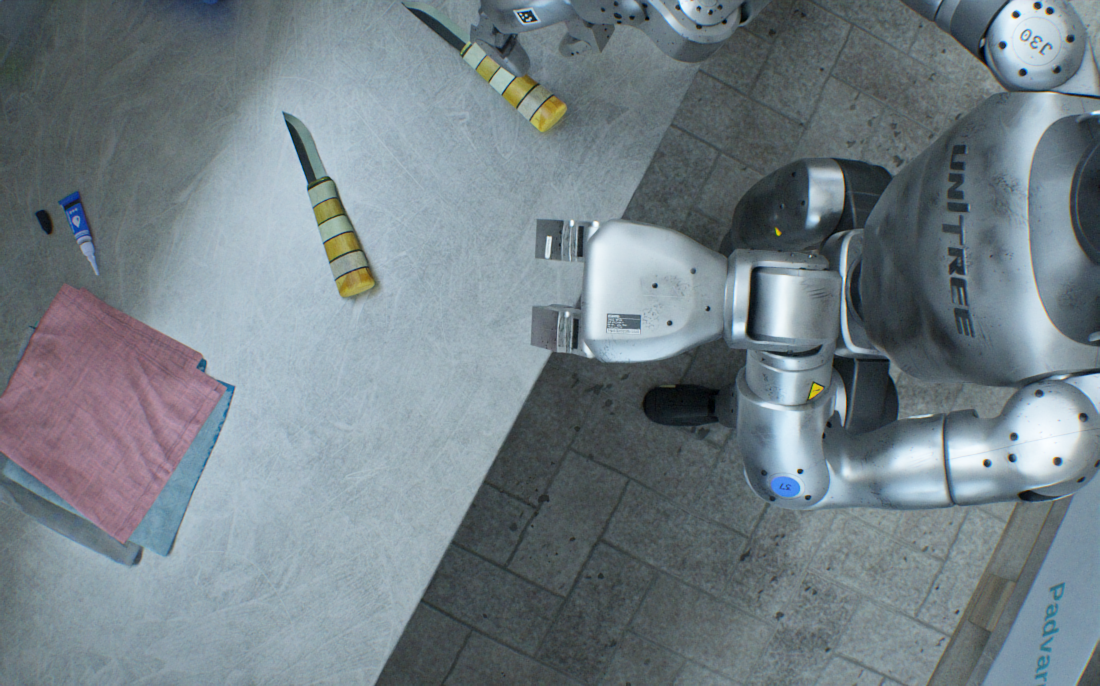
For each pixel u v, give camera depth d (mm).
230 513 807
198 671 796
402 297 821
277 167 829
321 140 831
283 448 811
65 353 798
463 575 1642
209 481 808
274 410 813
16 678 793
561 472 1656
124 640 797
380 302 821
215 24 838
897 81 1714
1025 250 559
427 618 1636
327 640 800
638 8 606
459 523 809
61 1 839
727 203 1693
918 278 665
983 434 580
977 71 1718
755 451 643
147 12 838
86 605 799
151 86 833
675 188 1694
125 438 793
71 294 806
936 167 647
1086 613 1276
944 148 643
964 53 1720
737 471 1659
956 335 623
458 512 809
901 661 1637
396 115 833
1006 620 1478
